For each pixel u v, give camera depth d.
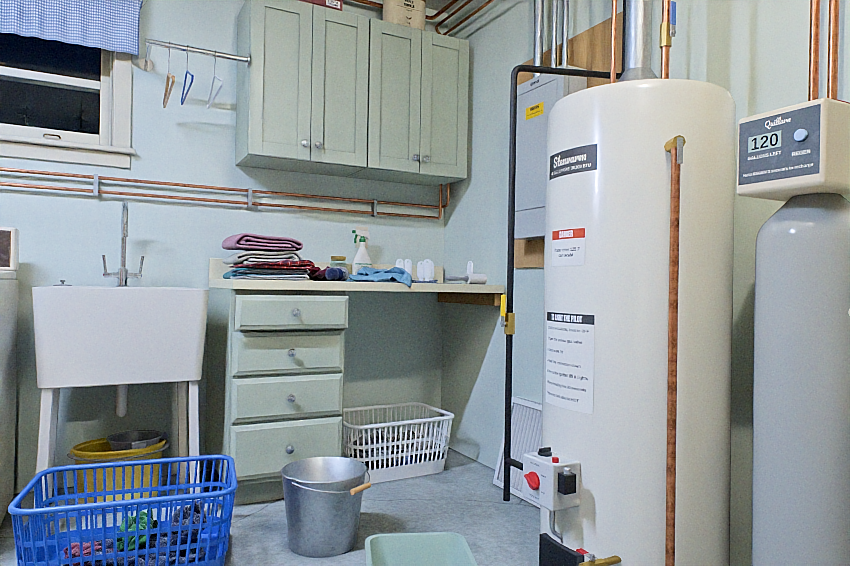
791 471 1.395
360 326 3.256
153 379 2.214
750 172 1.466
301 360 2.482
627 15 1.804
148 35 2.780
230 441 2.363
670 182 1.549
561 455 1.684
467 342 3.241
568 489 1.572
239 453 2.370
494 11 3.074
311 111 2.810
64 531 2.175
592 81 2.414
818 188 1.370
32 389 2.579
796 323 1.392
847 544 1.349
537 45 2.631
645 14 1.776
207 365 2.859
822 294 1.364
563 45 2.494
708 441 1.573
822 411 1.361
